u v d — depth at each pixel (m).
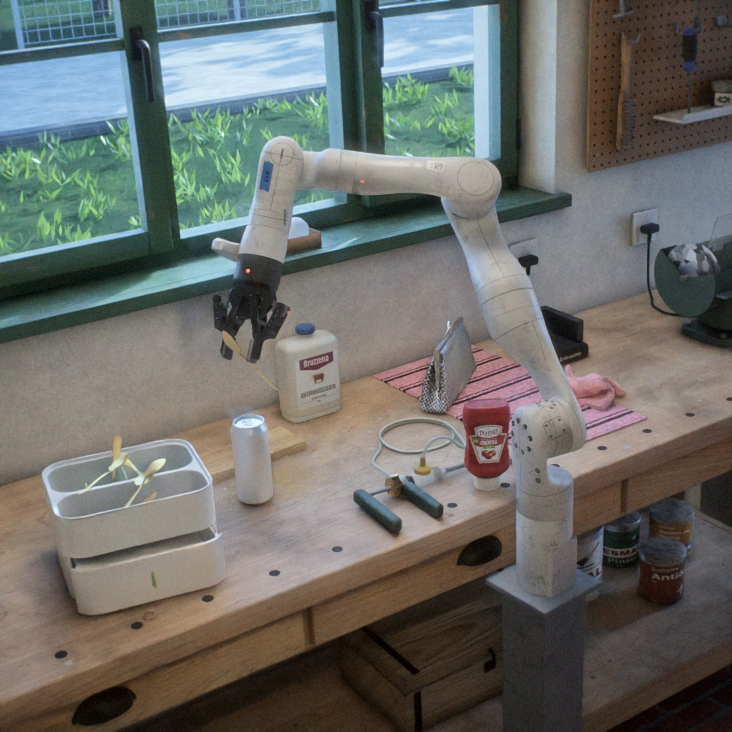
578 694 2.071
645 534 3.167
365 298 2.589
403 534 2.008
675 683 2.675
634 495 2.368
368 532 2.019
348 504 2.113
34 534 2.069
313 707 2.573
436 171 1.914
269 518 2.080
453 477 2.188
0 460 2.232
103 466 2.001
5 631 1.800
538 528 1.908
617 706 2.577
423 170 1.915
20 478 2.266
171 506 1.848
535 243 2.805
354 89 2.564
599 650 2.710
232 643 1.913
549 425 1.838
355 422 2.429
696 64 2.902
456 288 2.725
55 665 1.715
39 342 2.204
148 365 2.345
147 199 2.338
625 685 2.590
